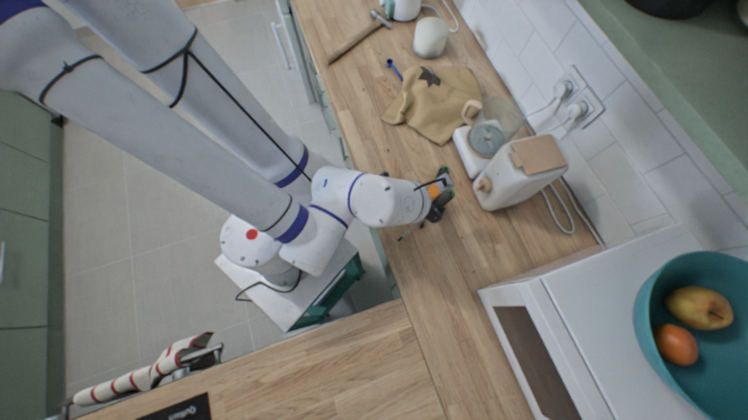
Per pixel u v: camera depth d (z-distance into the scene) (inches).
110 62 85.68
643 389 17.95
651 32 12.47
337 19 42.89
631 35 12.40
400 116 35.91
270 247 25.96
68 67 12.24
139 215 70.05
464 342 28.49
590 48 26.56
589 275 20.24
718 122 10.95
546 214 33.01
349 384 27.20
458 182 34.24
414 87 37.52
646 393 17.88
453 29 42.44
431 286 30.24
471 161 32.95
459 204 33.32
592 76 27.22
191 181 16.49
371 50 40.94
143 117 14.34
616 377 18.16
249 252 25.79
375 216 20.32
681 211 23.71
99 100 13.27
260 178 19.01
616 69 25.00
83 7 14.10
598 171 29.81
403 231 32.19
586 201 32.43
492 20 37.50
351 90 38.58
